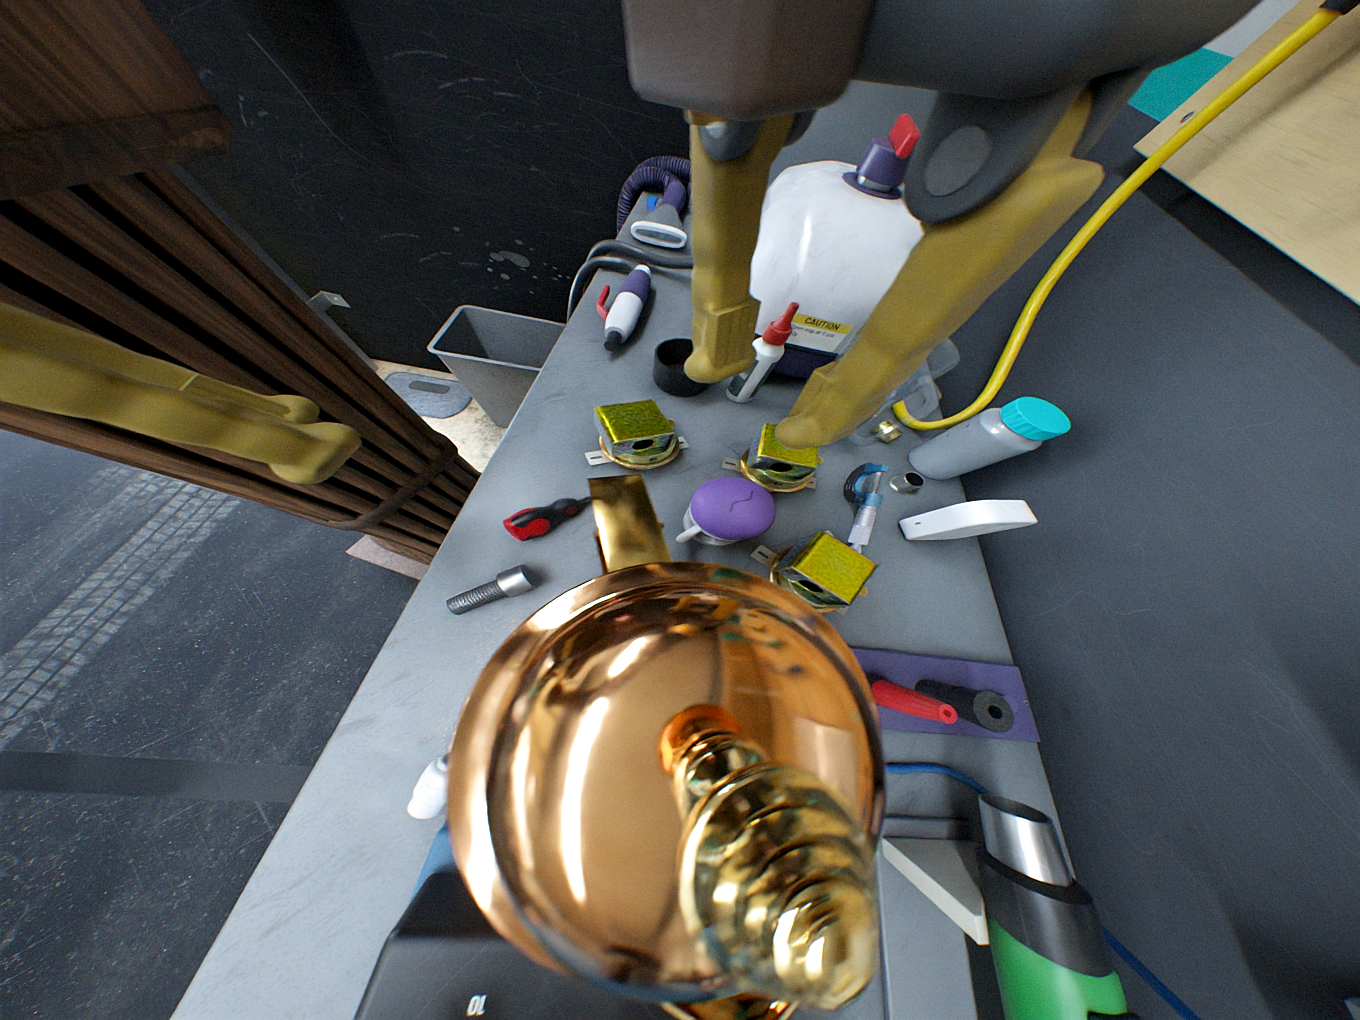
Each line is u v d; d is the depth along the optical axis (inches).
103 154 7.17
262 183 31.73
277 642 36.19
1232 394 10.30
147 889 27.38
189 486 41.75
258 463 13.46
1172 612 10.30
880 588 13.85
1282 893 7.73
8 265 7.60
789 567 10.78
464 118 25.70
